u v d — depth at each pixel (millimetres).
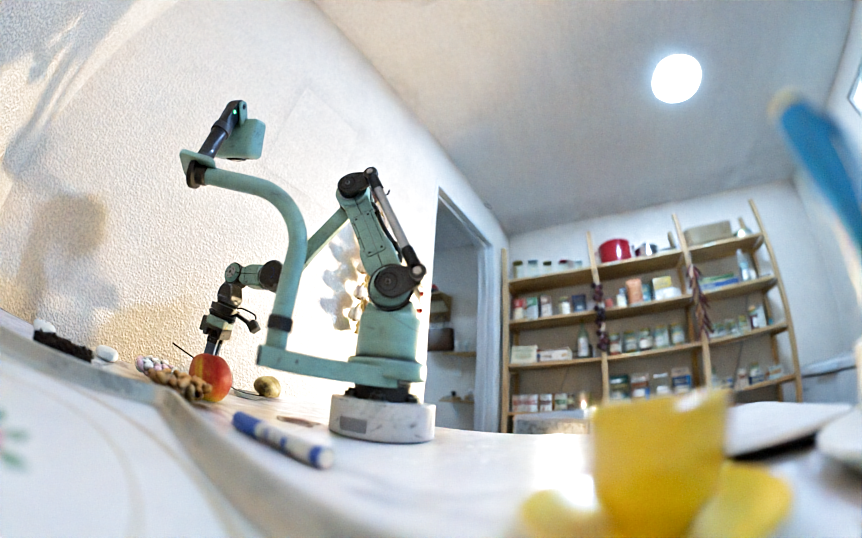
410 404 343
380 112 1220
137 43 352
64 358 106
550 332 2097
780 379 848
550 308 1923
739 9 556
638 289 1621
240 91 637
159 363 299
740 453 98
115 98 335
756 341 1193
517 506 126
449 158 1779
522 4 901
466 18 991
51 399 62
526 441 339
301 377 701
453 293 2704
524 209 2238
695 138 1310
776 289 1191
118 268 359
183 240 495
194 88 514
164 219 458
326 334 806
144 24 350
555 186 1951
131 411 127
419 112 1488
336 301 863
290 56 798
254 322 456
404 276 404
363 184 480
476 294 2572
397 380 348
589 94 1251
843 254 730
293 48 810
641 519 58
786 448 80
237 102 372
